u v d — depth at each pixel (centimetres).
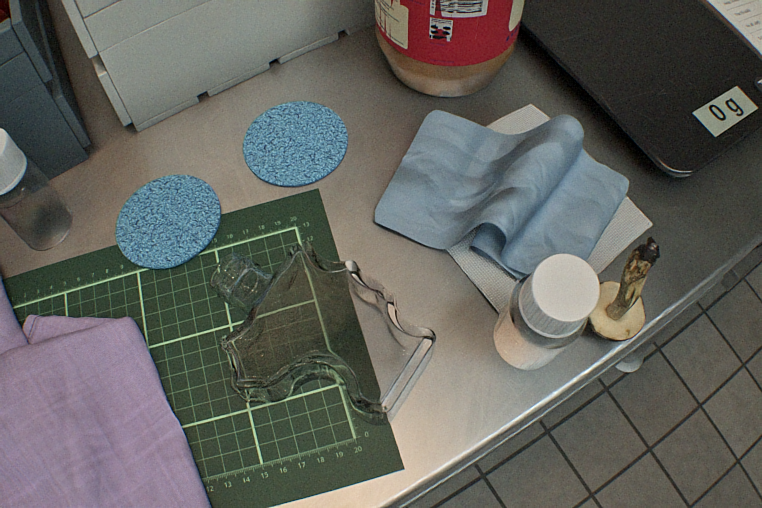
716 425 117.4
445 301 35.0
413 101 42.0
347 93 42.4
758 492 109.3
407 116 41.3
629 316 32.9
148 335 33.8
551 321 25.3
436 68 38.4
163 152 40.3
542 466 115.4
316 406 31.9
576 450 116.6
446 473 31.5
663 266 35.8
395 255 36.4
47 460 27.5
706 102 39.8
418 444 31.2
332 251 36.3
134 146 40.6
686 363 124.4
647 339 85.8
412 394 32.5
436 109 41.6
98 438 29.6
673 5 44.9
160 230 36.8
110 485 28.8
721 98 40.0
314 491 29.8
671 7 44.8
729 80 41.0
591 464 115.1
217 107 42.0
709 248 36.3
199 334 33.9
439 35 35.9
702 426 117.5
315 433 31.3
